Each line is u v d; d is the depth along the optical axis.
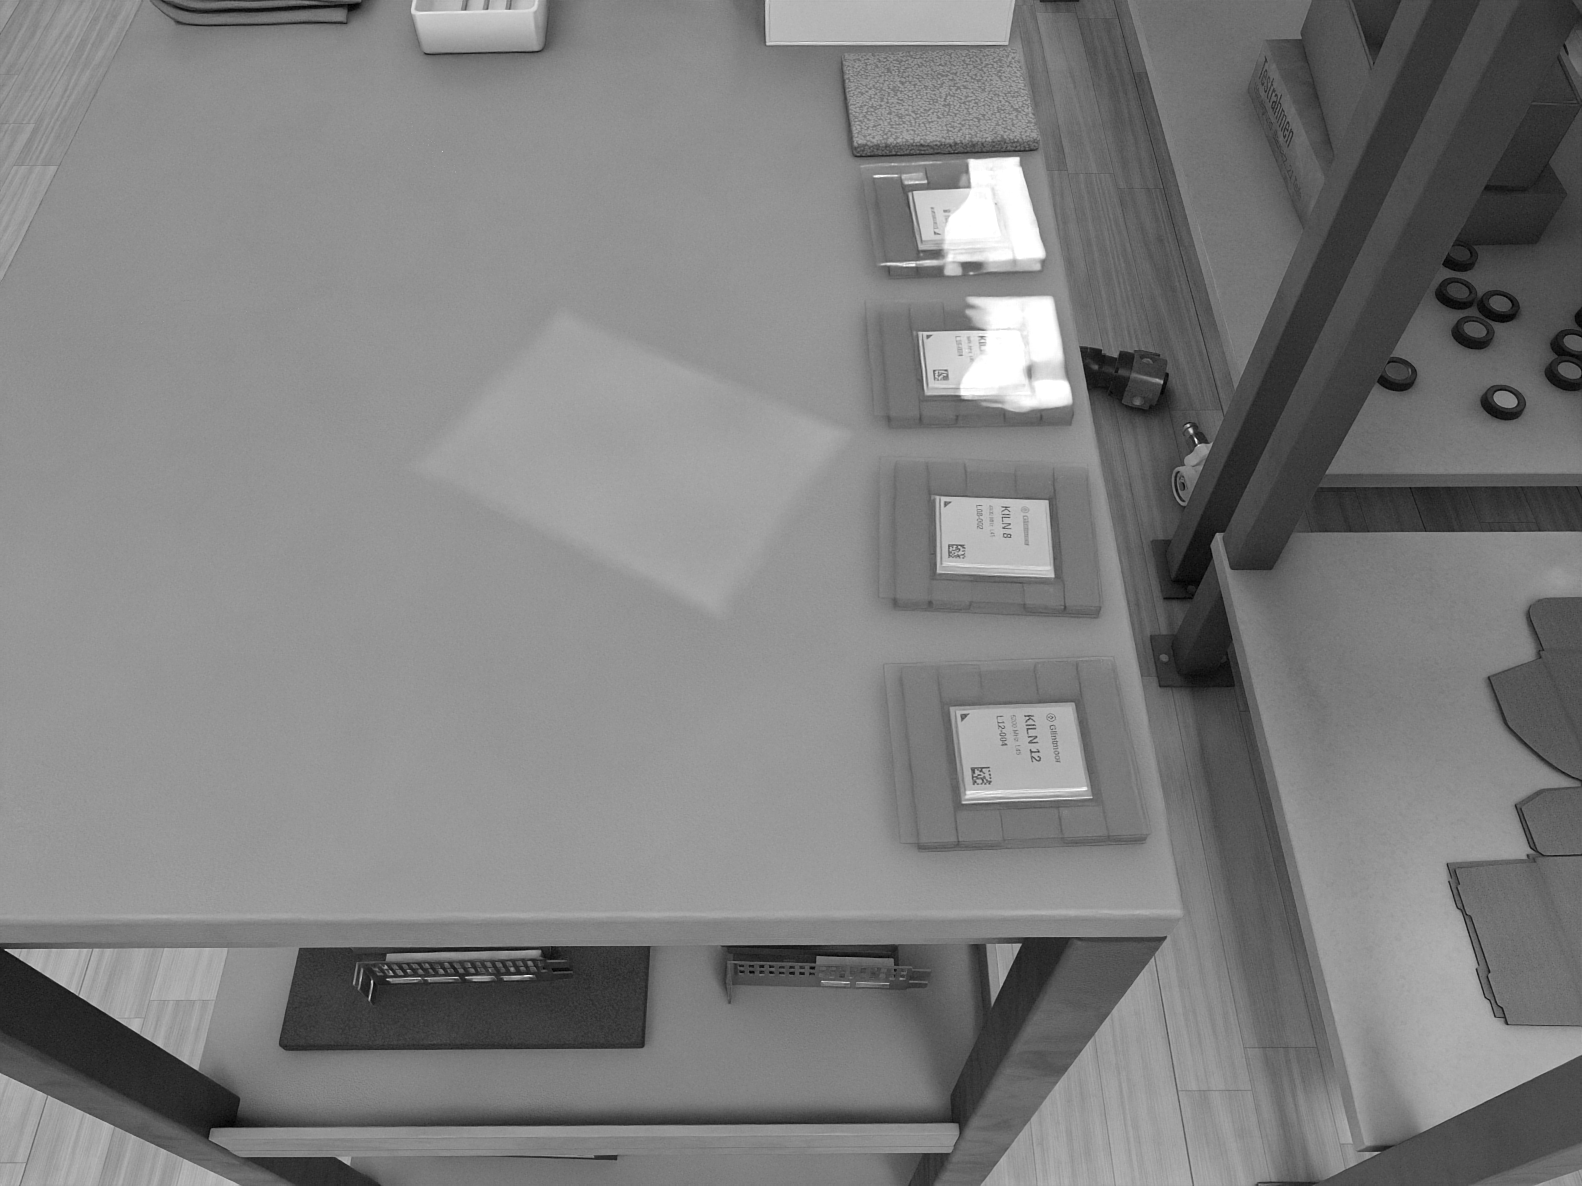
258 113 0.587
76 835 0.386
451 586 0.438
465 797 0.393
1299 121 1.444
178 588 0.437
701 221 0.545
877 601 0.435
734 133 0.580
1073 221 1.751
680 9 0.636
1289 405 1.037
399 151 0.572
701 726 0.407
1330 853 1.019
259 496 0.460
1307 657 1.122
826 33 0.613
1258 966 1.168
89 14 2.026
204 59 0.611
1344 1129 1.089
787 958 0.724
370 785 0.395
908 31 0.612
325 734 0.405
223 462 0.469
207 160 0.568
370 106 0.590
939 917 0.373
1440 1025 0.942
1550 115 1.291
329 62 0.610
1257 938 1.183
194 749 0.402
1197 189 1.482
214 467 0.468
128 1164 1.070
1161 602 1.395
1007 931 0.382
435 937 0.383
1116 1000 0.443
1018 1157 1.075
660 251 0.535
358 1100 0.683
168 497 0.460
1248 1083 1.110
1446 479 1.249
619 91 0.597
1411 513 1.466
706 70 0.607
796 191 0.557
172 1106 0.608
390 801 0.392
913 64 0.597
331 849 0.383
